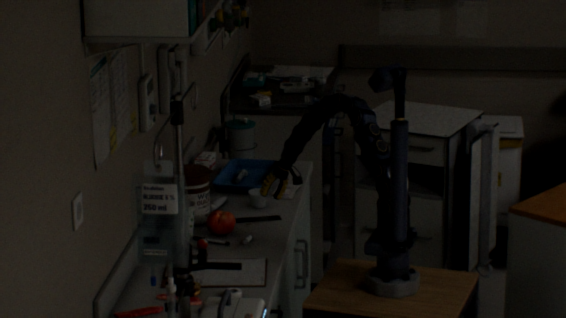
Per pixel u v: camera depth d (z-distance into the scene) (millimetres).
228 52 6380
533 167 7128
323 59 7087
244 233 4724
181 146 2682
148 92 4521
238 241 4655
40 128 3433
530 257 5251
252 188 5084
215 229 4676
